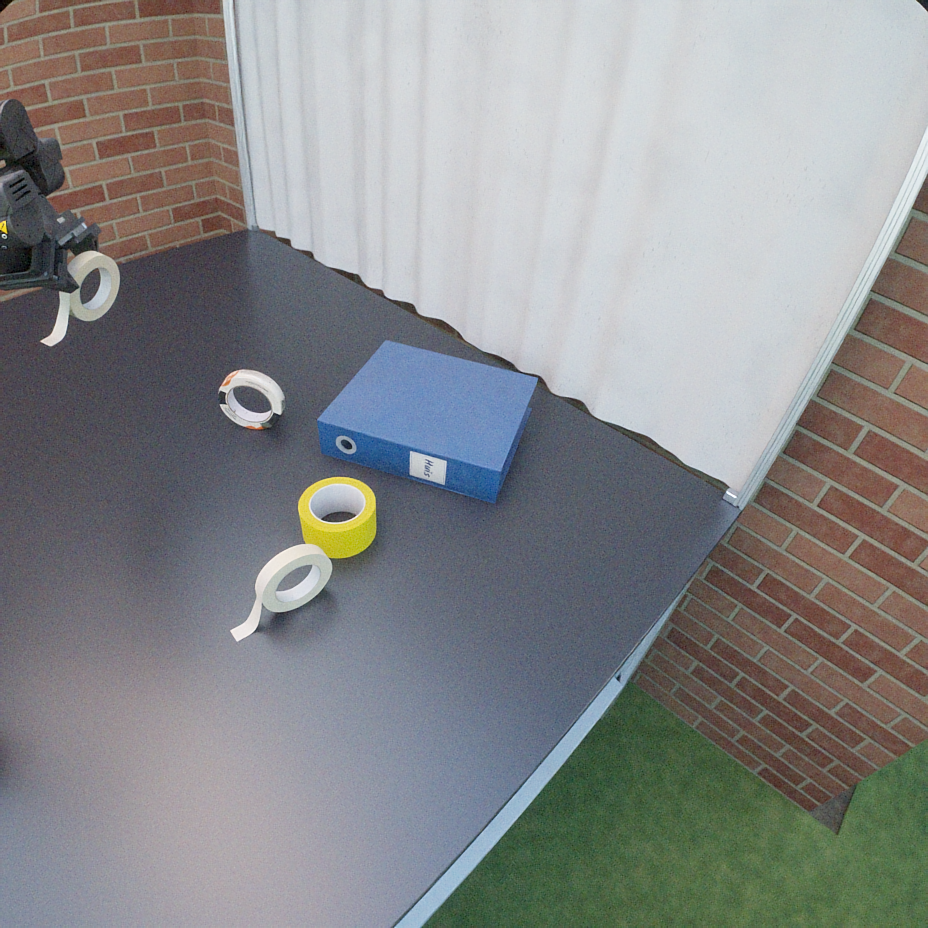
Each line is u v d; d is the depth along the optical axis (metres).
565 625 0.764
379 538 0.845
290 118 1.355
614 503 0.946
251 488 0.896
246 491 0.890
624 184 0.876
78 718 0.604
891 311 0.776
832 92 0.618
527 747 0.639
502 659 0.718
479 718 0.659
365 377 1.019
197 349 1.174
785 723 1.296
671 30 0.716
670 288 0.904
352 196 1.361
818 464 0.966
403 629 0.737
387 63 1.067
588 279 0.992
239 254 1.539
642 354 0.997
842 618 1.067
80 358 1.118
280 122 1.412
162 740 0.601
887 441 0.864
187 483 0.891
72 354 1.127
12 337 1.160
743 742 1.429
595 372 1.092
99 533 0.801
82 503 0.838
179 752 0.594
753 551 1.145
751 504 1.099
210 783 0.575
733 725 1.426
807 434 0.956
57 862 0.492
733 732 1.438
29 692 0.617
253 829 0.547
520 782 0.609
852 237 0.692
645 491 0.975
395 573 0.801
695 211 0.817
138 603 0.725
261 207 1.641
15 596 0.707
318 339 1.241
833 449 0.935
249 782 0.581
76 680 0.637
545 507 0.924
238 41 1.345
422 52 1.018
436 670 0.699
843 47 0.583
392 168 1.197
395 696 0.670
